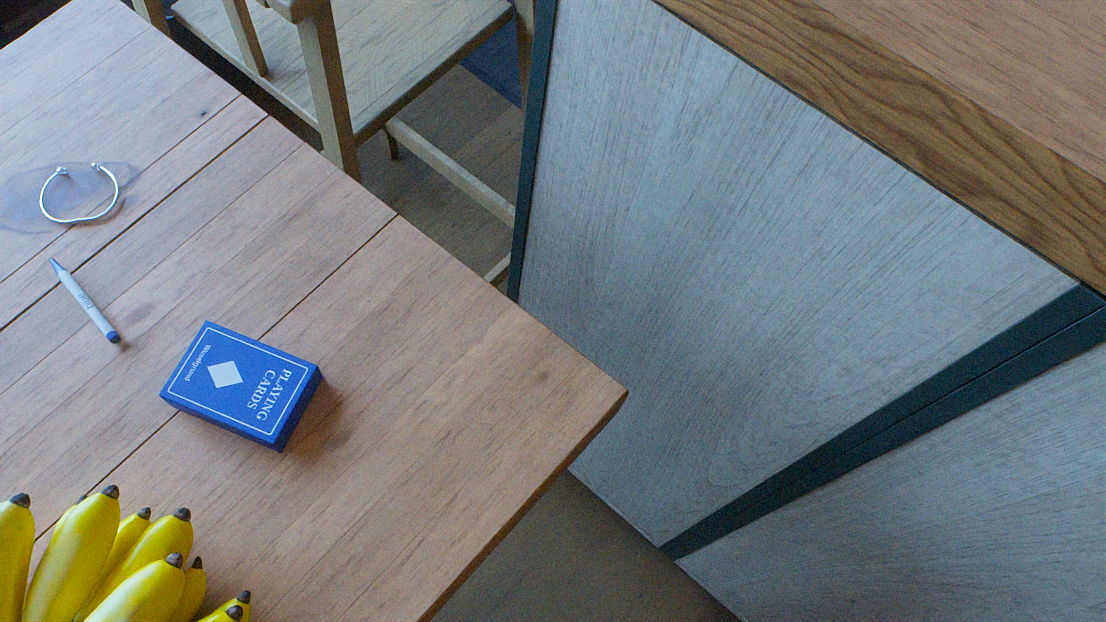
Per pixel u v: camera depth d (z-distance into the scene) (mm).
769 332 529
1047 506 456
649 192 512
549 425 438
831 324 477
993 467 466
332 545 415
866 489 586
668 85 430
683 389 682
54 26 540
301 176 497
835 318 470
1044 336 370
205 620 345
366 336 457
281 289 468
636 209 536
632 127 477
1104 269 325
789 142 398
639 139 480
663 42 410
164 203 489
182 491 425
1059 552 479
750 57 375
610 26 429
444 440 435
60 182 494
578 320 734
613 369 758
